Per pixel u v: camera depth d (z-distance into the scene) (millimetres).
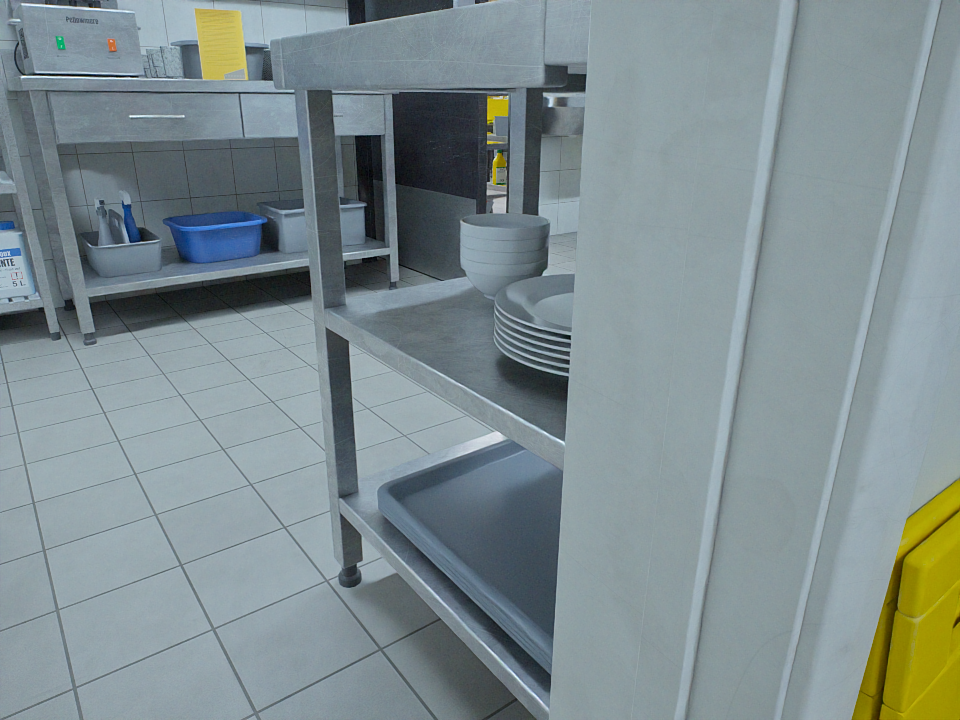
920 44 215
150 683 1000
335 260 995
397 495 1077
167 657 1046
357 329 927
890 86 224
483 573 909
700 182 276
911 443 277
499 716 950
